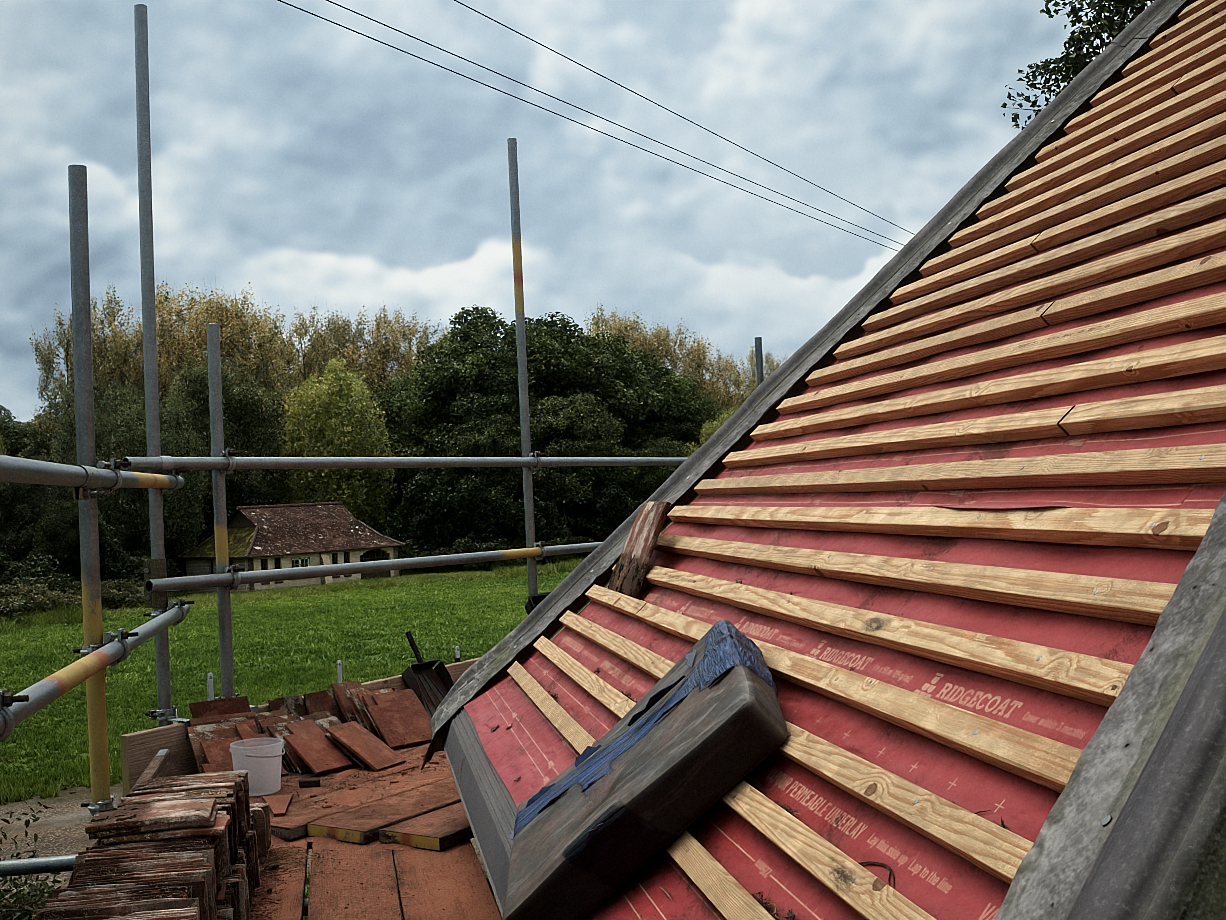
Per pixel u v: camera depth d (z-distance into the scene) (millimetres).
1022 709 1326
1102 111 3137
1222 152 2174
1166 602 1215
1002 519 1679
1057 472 1655
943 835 1208
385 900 3152
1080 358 2010
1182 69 2820
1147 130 2625
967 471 1920
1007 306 2504
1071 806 1074
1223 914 880
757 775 1729
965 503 1903
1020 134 3533
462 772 3090
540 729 2814
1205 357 1572
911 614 1743
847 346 3328
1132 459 1511
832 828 1458
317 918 3034
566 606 3545
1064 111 3378
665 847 1698
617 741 1941
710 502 3296
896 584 1841
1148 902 893
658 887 1668
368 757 4548
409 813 3874
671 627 2552
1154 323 1789
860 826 1407
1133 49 3324
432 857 3518
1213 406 1454
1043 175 3168
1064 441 1786
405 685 5595
